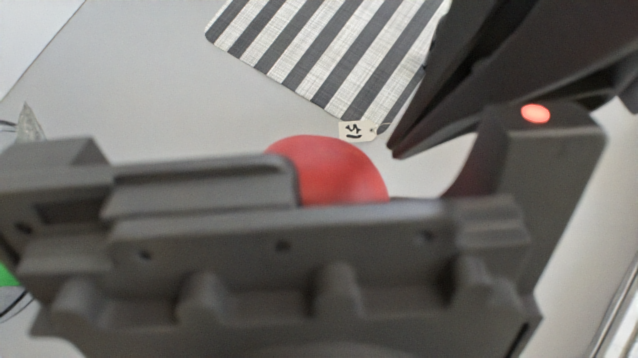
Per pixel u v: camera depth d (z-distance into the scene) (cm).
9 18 55.1
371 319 6.1
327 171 15.4
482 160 7.9
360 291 6.3
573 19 7.5
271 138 55.6
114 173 6.4
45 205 6.8
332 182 15.3
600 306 47.0
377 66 56.7
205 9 61.7
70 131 58.5
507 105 7.4
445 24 11.3
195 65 59.4
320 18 59.4
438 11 58.1
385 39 57.7
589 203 50.1
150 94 58.8
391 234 5.6
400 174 53.0
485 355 7.1
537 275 9.6
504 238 5.9
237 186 6.2
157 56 60.3
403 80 55.9
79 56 61.7
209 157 6.6
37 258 6.2
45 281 6.1
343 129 54.8
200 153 55.9
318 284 5.8
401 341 6.6
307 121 55.8
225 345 6.4
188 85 58.7
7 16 54.7
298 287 6.4
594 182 50.7
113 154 57.0
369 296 6.3
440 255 6.0
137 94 59.0
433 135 13.8
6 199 6.4
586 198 50.3
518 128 6.9
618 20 6.4
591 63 7.7
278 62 58.1
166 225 5.5
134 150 56.9
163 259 5.8
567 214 8.2
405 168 53.1
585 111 7.2
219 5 61.7
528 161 7.1
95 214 7.0
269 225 5.4
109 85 59.9
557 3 7.7
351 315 5.9
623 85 10.7
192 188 6.3
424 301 6.1
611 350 42.1
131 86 59.5
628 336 42.3
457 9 10.7
